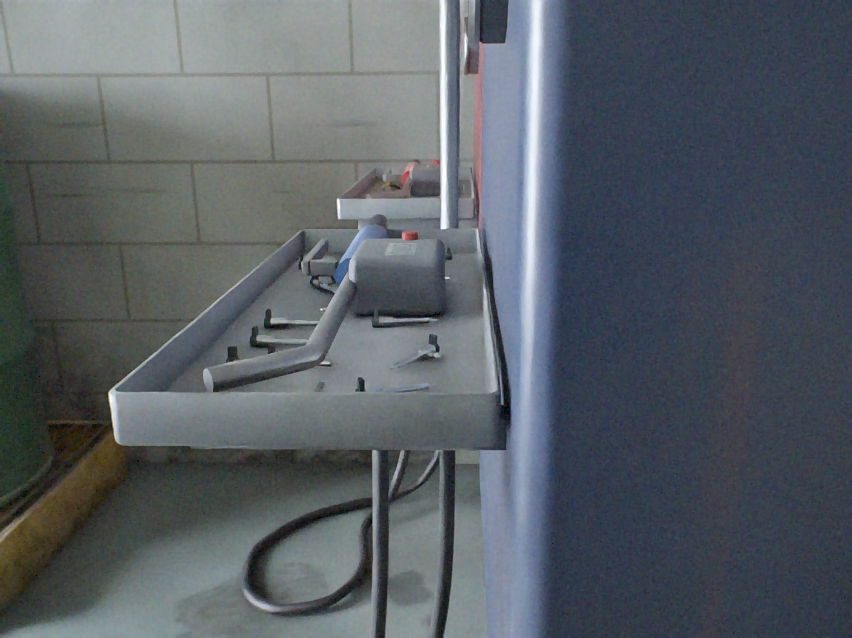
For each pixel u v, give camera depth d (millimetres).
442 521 1090
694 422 358
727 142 323
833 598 380
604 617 388
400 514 1853
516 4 359
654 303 343
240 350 549
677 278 340
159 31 1828
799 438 358
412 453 2101
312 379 491
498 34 441
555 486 370
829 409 354
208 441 403
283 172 1906
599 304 344
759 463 362
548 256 341
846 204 328
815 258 335
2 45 1851
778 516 369
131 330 2035
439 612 1131
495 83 580
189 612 1517
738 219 332
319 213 1930
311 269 683
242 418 399
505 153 446
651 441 361
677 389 354
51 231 1970
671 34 313
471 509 1872
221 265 1977
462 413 394
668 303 343
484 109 860
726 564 377
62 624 1491
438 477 2029
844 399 352
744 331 345
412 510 1870
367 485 1992
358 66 1831
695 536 374
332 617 1495
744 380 351
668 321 345
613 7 311
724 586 381
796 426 357
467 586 1582
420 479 1893
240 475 2055
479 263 743
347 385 480
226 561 1678
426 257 612
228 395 396
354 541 1745
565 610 388
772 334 345
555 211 335
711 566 378
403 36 1809
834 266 336
